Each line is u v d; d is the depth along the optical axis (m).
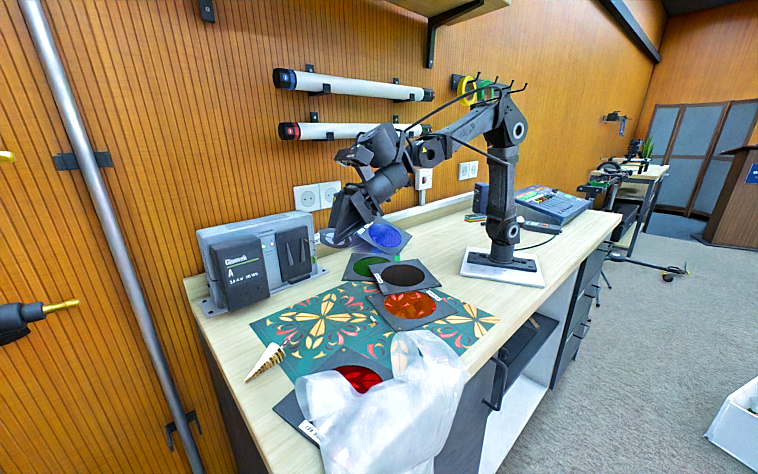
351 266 0.848
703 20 3.769
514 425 1.181
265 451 0.364
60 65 0.481
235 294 0.611
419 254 0.948
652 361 1.641
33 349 0.559
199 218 0.697
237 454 0.764
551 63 1.826
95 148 0.548
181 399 0.775
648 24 3.342
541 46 1.677
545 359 1.321
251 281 0.628
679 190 4.249
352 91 0.804
